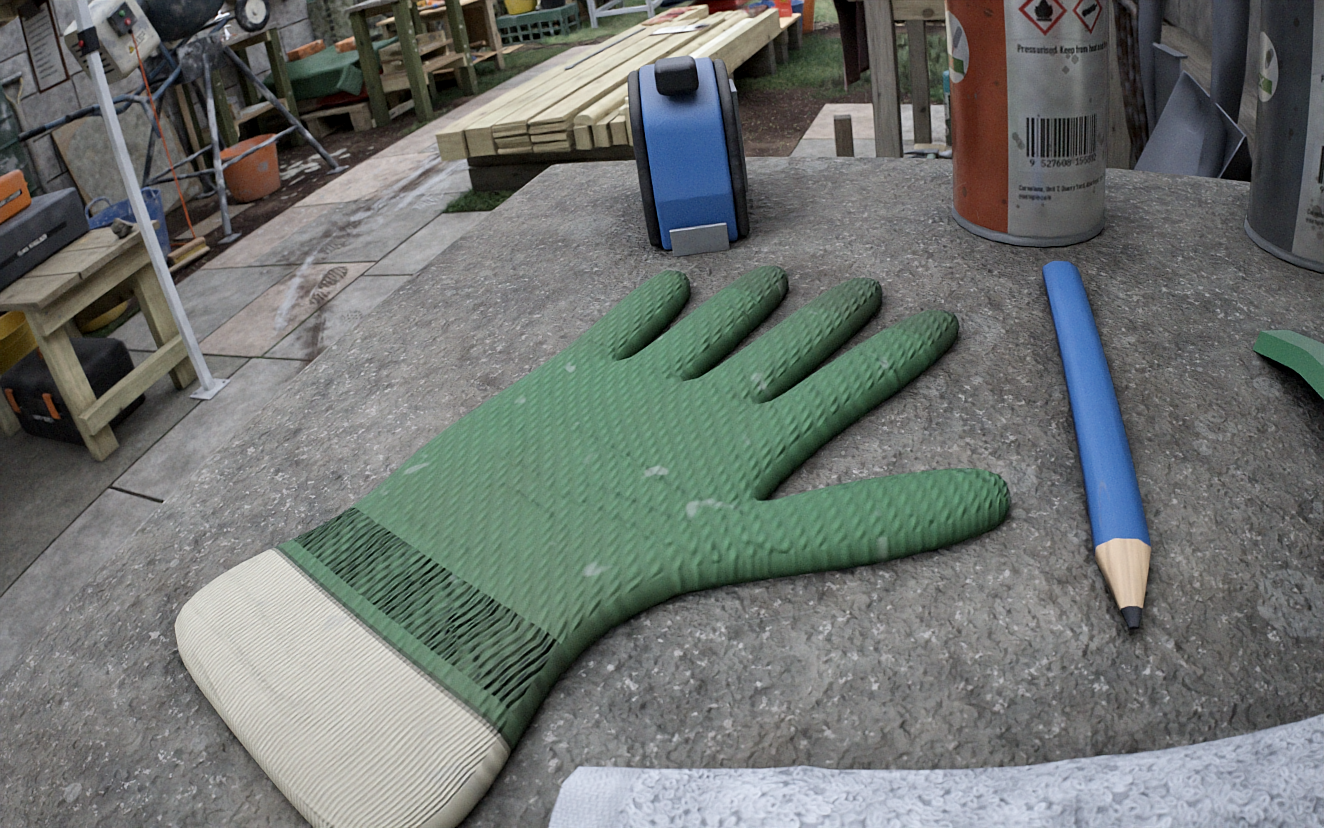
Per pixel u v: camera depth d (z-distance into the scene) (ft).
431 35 14.472
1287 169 0.827
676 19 13.529
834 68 12.726
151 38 9.142
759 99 11.547
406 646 0.557
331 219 10.012
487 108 9.564
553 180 1.452
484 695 0.514
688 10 14.283
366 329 1.062
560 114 8.457
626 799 0.403
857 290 0.890
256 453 0.851
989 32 0.871
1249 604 0.490
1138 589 0.506
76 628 0.642
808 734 0.489
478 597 0.590
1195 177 1.134
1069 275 0.862
